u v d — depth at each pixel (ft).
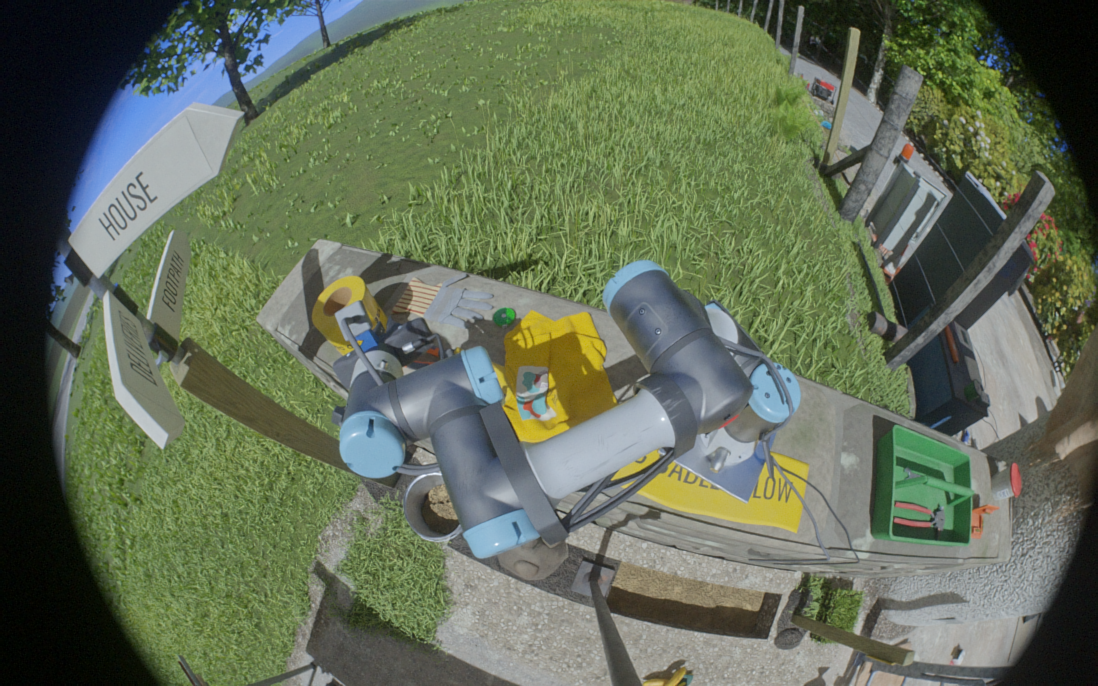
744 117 8.341
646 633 3.625
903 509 1.589
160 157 0.331
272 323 2.526
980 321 6.766
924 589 2.266
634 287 1.044
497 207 5.011
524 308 2.535
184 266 1.310
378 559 4.046
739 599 4.207
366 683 2.797
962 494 1.243
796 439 1.985
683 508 1.799
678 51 10.682
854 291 4.460
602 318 2.520
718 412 0.850
